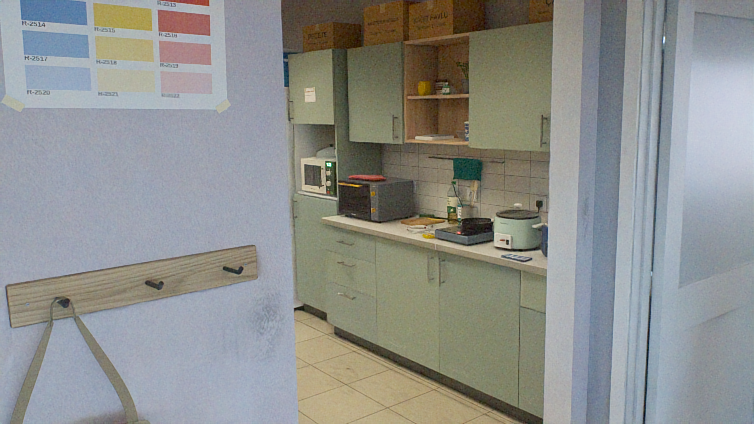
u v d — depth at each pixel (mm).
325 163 4868
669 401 2390
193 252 1386
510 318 3373
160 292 1332
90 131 1228
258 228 1476
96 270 1258
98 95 1229
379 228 4211
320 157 5171
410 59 4202
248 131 1432
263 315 1512
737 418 2789
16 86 1143
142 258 1319
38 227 1192
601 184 2268
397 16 4201
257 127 1445
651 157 2176
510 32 3459
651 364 2332
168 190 1336
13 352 1191
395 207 4447
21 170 1164
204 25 1341
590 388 2404
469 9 3867
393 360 4315
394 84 4258
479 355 3585
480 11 3920
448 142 3954
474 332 3595
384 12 4292
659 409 2353
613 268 2269
